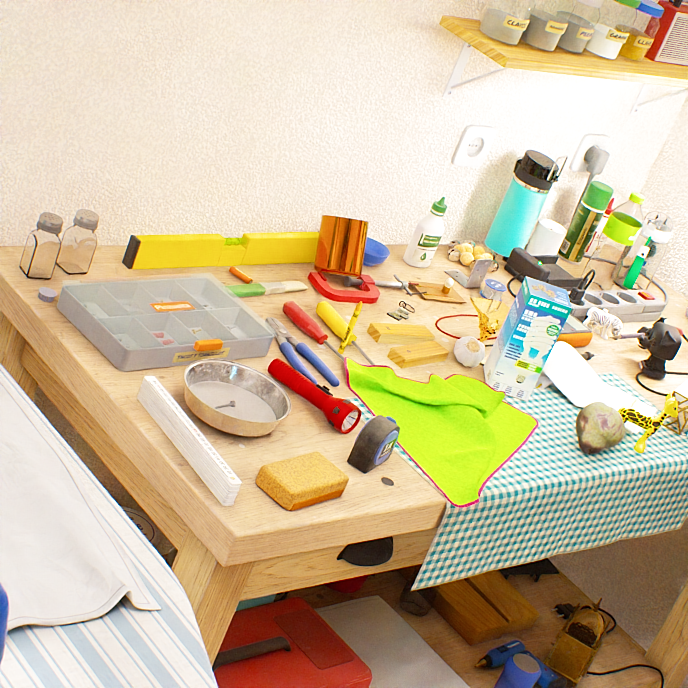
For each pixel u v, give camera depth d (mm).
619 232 2920
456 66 2682
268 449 2038
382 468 2101
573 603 3204
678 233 3194
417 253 2754
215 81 2373
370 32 2515
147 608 1688
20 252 2277
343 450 2106
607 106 3020
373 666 2716
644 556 3290
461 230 2959
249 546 1868
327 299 2516
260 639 2436
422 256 2760
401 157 2734
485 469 2181
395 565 2214
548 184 2870
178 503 1918
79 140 2277
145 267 2374
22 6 2090
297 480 1939
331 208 2698
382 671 2713
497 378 2423
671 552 3239
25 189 2267
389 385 2283
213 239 2438
